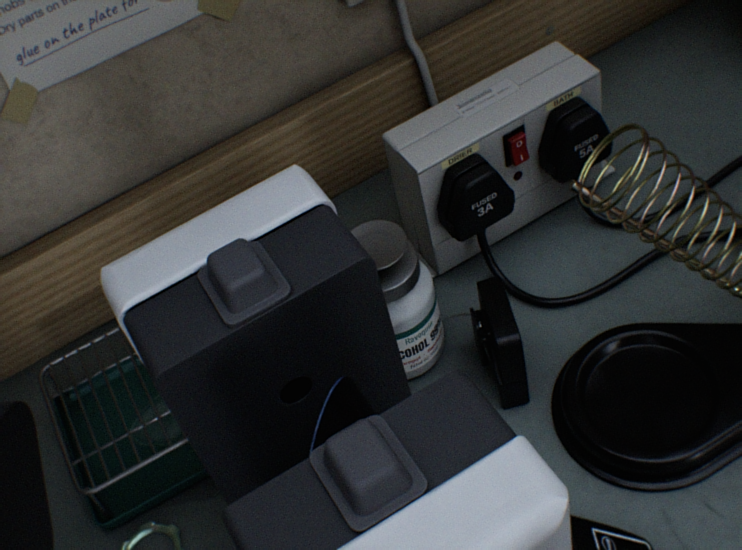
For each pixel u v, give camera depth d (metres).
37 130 0.652
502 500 0.358
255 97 0.727
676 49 0.842
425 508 0.361
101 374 0.714
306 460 0.389
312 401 0.501
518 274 0.712
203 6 0.658
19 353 0.731
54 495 0.662
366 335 0.490
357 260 0.455
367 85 0.747
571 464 0.605
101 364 0.670
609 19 0.839
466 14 0.783
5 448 0.091
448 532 0.353
